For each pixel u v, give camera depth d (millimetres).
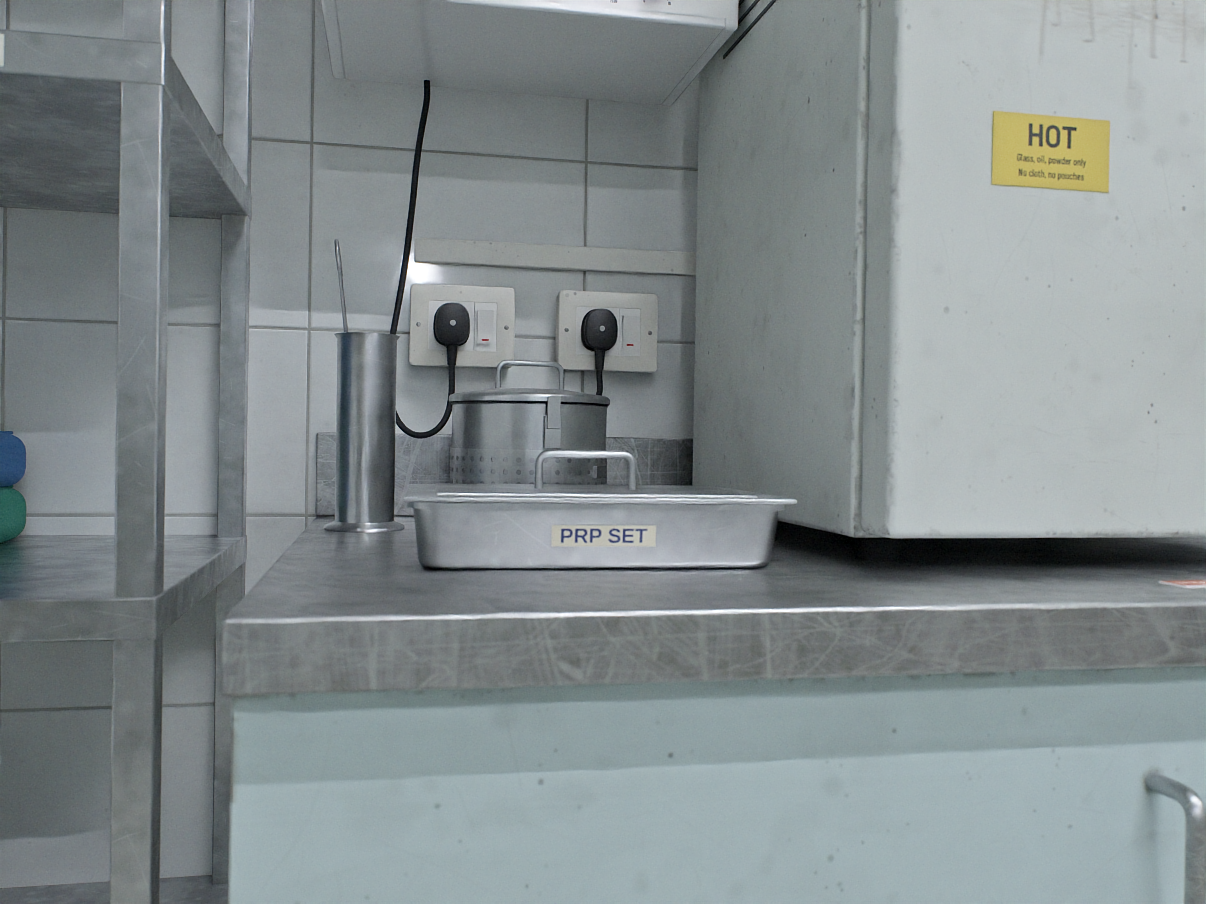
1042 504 711
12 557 865
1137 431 725
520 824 539
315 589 582
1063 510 714
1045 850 600
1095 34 715
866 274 727
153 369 670
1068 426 714
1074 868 604
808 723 570
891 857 581
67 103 709
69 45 657
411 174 1126
